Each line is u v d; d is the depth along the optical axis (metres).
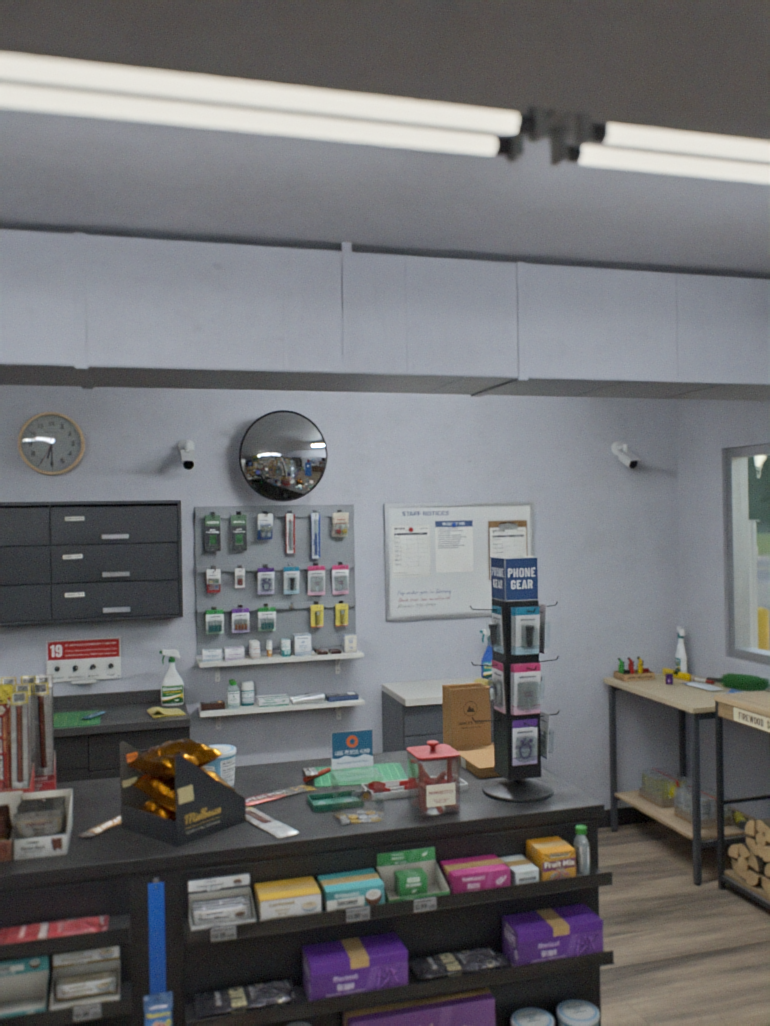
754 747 4.672
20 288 1.936
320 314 2.117
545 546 5.037
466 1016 2.403
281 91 1.203
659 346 2.368
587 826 2.621
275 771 3.019
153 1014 2.264
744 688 4.606
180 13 0.933
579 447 5.098
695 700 4.442
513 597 2.694
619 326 2.336
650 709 5.216
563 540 5.067
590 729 5.108
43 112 1.420
